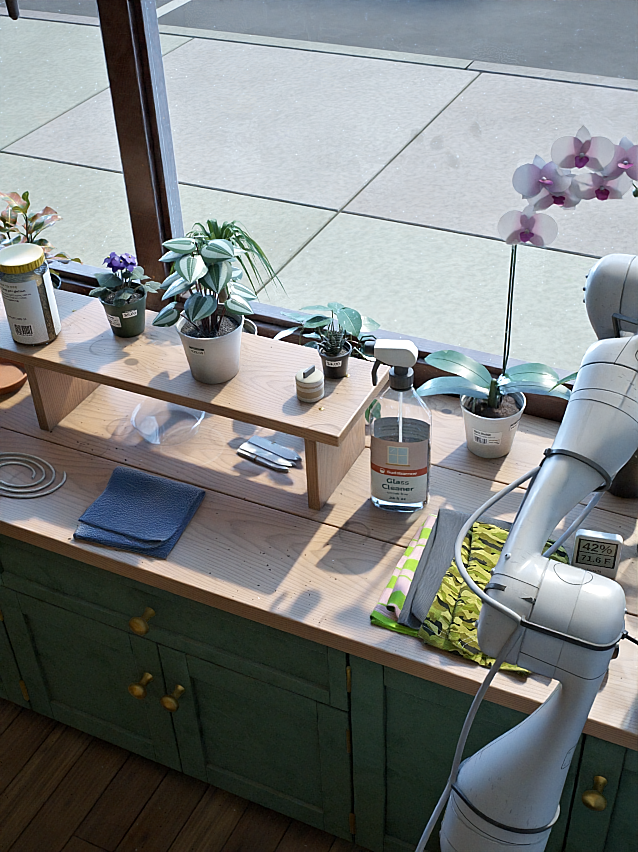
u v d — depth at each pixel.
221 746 1.729
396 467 1.528
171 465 1.690
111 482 1.627
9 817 1.857
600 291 0.958
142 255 1.942
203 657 1.587
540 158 1.420
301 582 1.476
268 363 1.623
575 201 1.434
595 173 1.406
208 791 1.887
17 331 1.668
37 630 1.777
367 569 1.491
